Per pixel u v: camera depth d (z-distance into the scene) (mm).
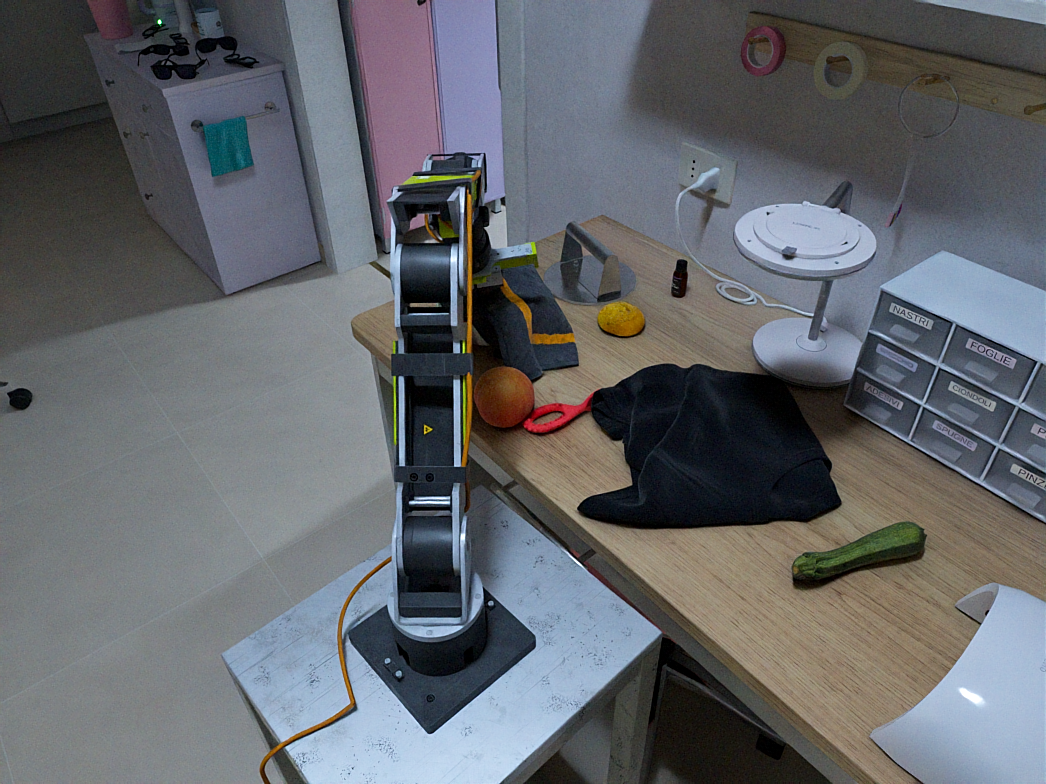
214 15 2643
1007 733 625
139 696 1577
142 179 3130
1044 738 615
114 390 2381
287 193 2750
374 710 748
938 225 1042
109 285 2884
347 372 2429
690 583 857
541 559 889
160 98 2402
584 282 1353
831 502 927
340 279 2881
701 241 1397
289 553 1865
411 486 748
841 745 710
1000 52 898
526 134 1664
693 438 990
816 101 1108
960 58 924
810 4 1055
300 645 806
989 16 891
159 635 1690
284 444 2171
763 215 866
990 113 934
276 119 2595
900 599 834
